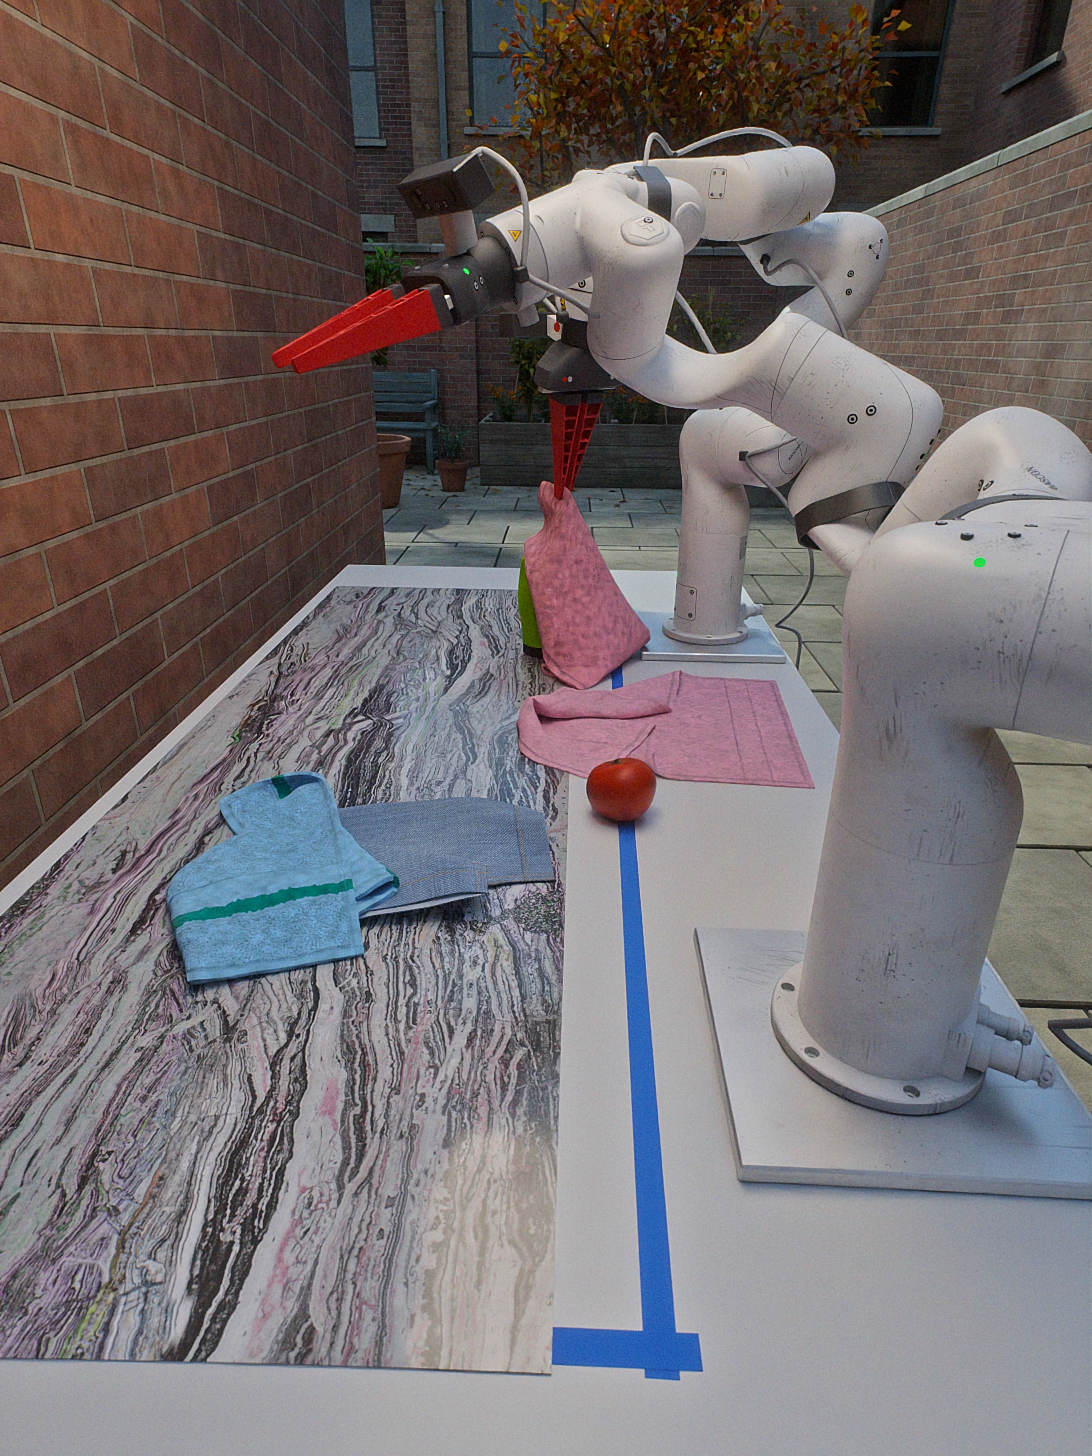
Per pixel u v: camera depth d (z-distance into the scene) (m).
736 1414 0.357
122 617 1.048
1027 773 2.673
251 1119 0.484
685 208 0.904
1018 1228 0.433
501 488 7.680
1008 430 0.613
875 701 0.416
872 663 0.410
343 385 2.033
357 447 2.174
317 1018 0.555
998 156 4.038
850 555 0.712
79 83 0.952
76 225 0.945
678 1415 0.357
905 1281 0.408
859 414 0.706
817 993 0.505
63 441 0.923
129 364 1.057
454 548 5.461
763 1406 0.360
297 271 1.687
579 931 0.640
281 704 1.026
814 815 0.803
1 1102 0.494
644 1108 0.494
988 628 0.377
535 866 0.708
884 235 1.117
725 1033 0.532
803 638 3.882
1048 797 2.533
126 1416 0.356
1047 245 3.603
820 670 3.493
